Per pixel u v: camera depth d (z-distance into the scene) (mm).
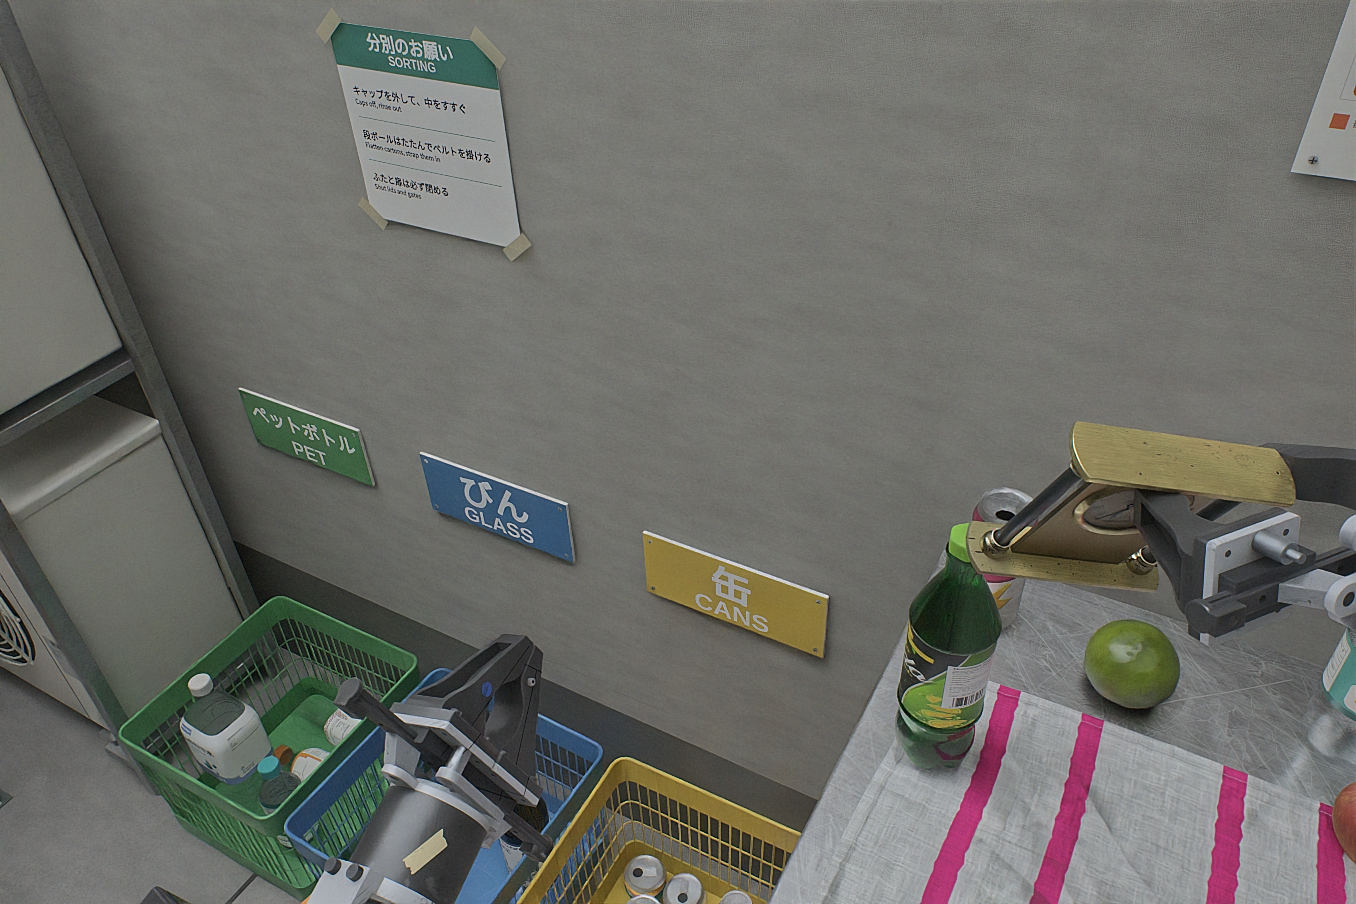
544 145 974
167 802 1623
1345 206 671
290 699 1845
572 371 1132
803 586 1139
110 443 1521
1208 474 452
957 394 899
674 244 962
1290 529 392
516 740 551
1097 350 811
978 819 756
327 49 1045
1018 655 881
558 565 1358
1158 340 782
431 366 1254
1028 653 882
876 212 840
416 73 1000
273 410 1489
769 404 1015
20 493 1432
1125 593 928
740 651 1264
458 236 1102
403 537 1520
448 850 489
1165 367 791
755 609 1193
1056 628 903
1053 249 783
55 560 1480
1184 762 788
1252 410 776
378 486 1475
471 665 554
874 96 786
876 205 837
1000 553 520
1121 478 440
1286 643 874
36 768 1787
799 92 815
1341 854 724
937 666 705
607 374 1106
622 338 1065
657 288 1003
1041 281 802
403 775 494
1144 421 825
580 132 944
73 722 1864
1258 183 688
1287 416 766
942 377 897
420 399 1304
